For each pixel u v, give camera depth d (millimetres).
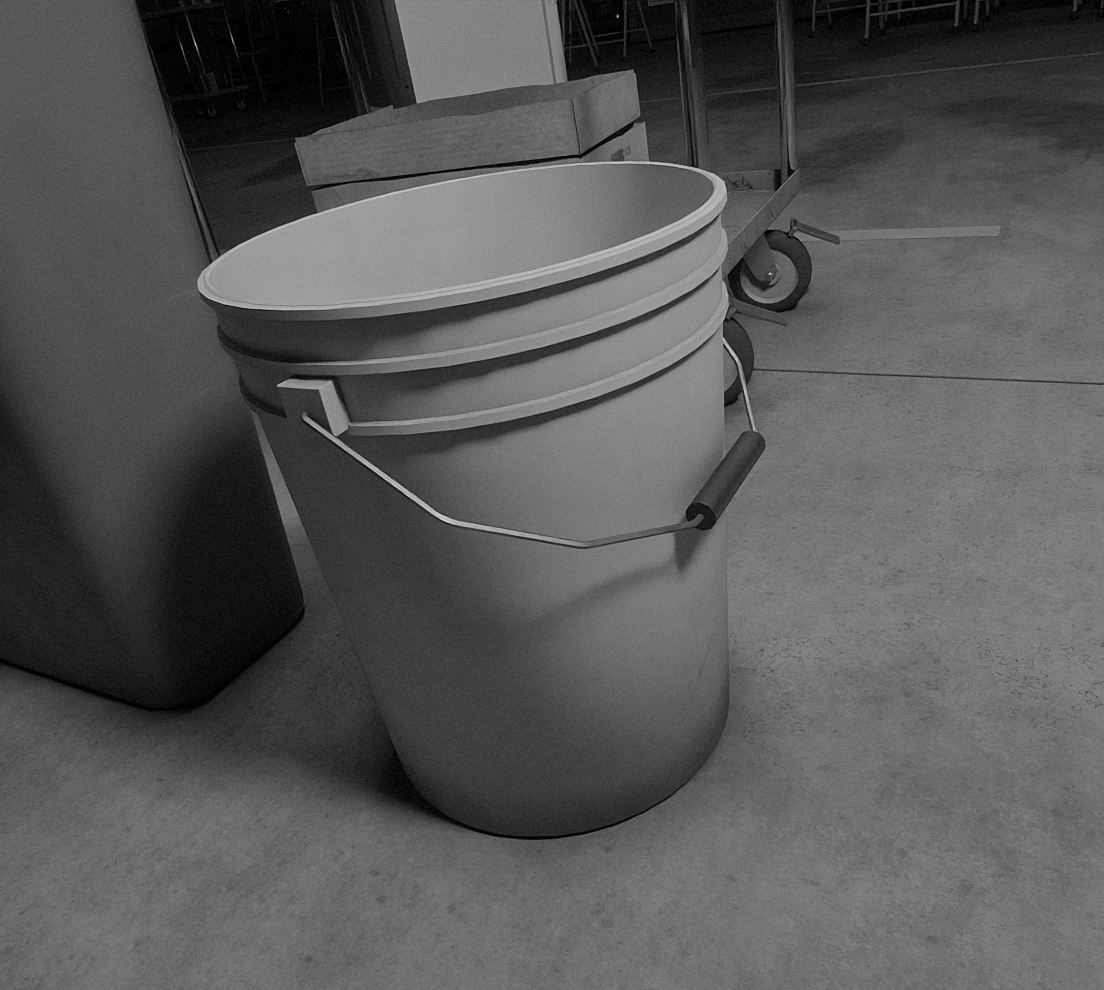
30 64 573
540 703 531
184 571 734
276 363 441
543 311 412
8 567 749
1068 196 1722
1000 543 802
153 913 593
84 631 749
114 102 625
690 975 501
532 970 518
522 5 3201
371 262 650
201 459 733
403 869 593
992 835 548
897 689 666
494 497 455
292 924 569
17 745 767
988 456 935
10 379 608
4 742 773
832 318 1350
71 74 597
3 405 618
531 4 3214
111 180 631
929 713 641
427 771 602
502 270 682
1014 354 1142
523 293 405
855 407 1081
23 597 768
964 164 2080
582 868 573
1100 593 724
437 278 676
